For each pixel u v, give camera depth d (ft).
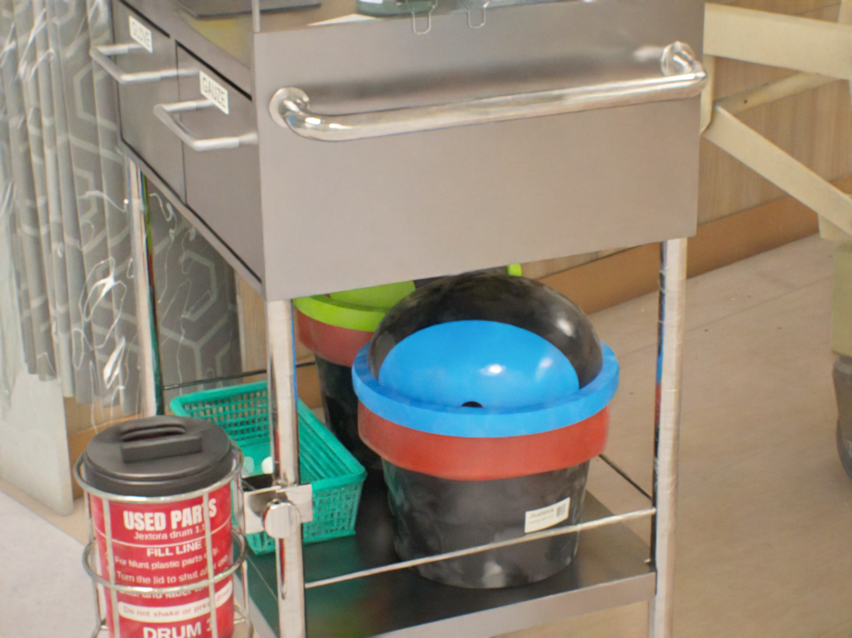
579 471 5.816
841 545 8.235
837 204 8.402
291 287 5.068
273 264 5.024
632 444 9.246
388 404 5.605
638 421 9.502
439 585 5.860
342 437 6.682
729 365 10.172
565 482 5.763
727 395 9.792
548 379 5.550
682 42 5.283
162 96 5.827
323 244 5.061
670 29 5.254
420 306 5.720
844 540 8.277
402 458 5.662
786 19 8.168
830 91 11.952
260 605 5.766
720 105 8.854
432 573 5.870
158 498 4.930
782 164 8.554
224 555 5.170
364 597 5.797
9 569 8.149
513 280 5.809
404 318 5.718
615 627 7.611
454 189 5.159
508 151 5.185
